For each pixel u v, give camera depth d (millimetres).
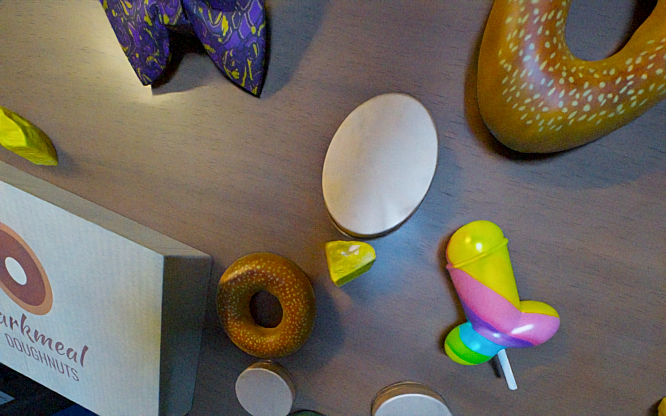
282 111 159
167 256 168
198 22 136
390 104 129
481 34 123
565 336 170
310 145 163
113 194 221
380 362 220
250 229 200
